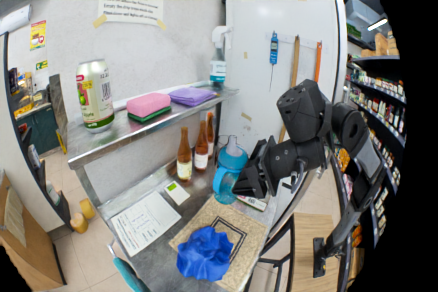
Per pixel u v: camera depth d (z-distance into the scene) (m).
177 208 0.426
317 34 0.300
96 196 0.323
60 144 1.681
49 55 0.160
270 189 0.185
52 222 0.562
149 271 0.225
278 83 0.487
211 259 0.247
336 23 0.213
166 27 0.387
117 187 0.385
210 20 0.545
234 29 0.551
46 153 1.567
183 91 0.378
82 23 0.200
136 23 0.308
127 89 0.348
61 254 0.463
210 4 0.514
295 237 0.324
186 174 0.513
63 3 0.140
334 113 0.134
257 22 0.467
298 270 0.192
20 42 0.794
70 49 0.199
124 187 0.409
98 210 0.332
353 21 1.100
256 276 0.579
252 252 0.262
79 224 0.776
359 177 0.114
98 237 0.820
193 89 0.400
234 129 0.704
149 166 0.483
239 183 0.254
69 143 0.167
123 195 0.384
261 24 0.458
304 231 0.328
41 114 1.392
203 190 0.500
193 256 0.240
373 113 0.446
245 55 0.556
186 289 0.189
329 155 0.368
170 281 0.207
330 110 0.116
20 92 0.431
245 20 0.500
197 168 0.574
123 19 0.275
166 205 0.432
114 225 0.330
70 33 0.185
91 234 0.818
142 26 0.325
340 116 0.116
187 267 0.227
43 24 1.165
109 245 0.297
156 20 0.350
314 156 0.138
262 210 0.384
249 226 0.343
